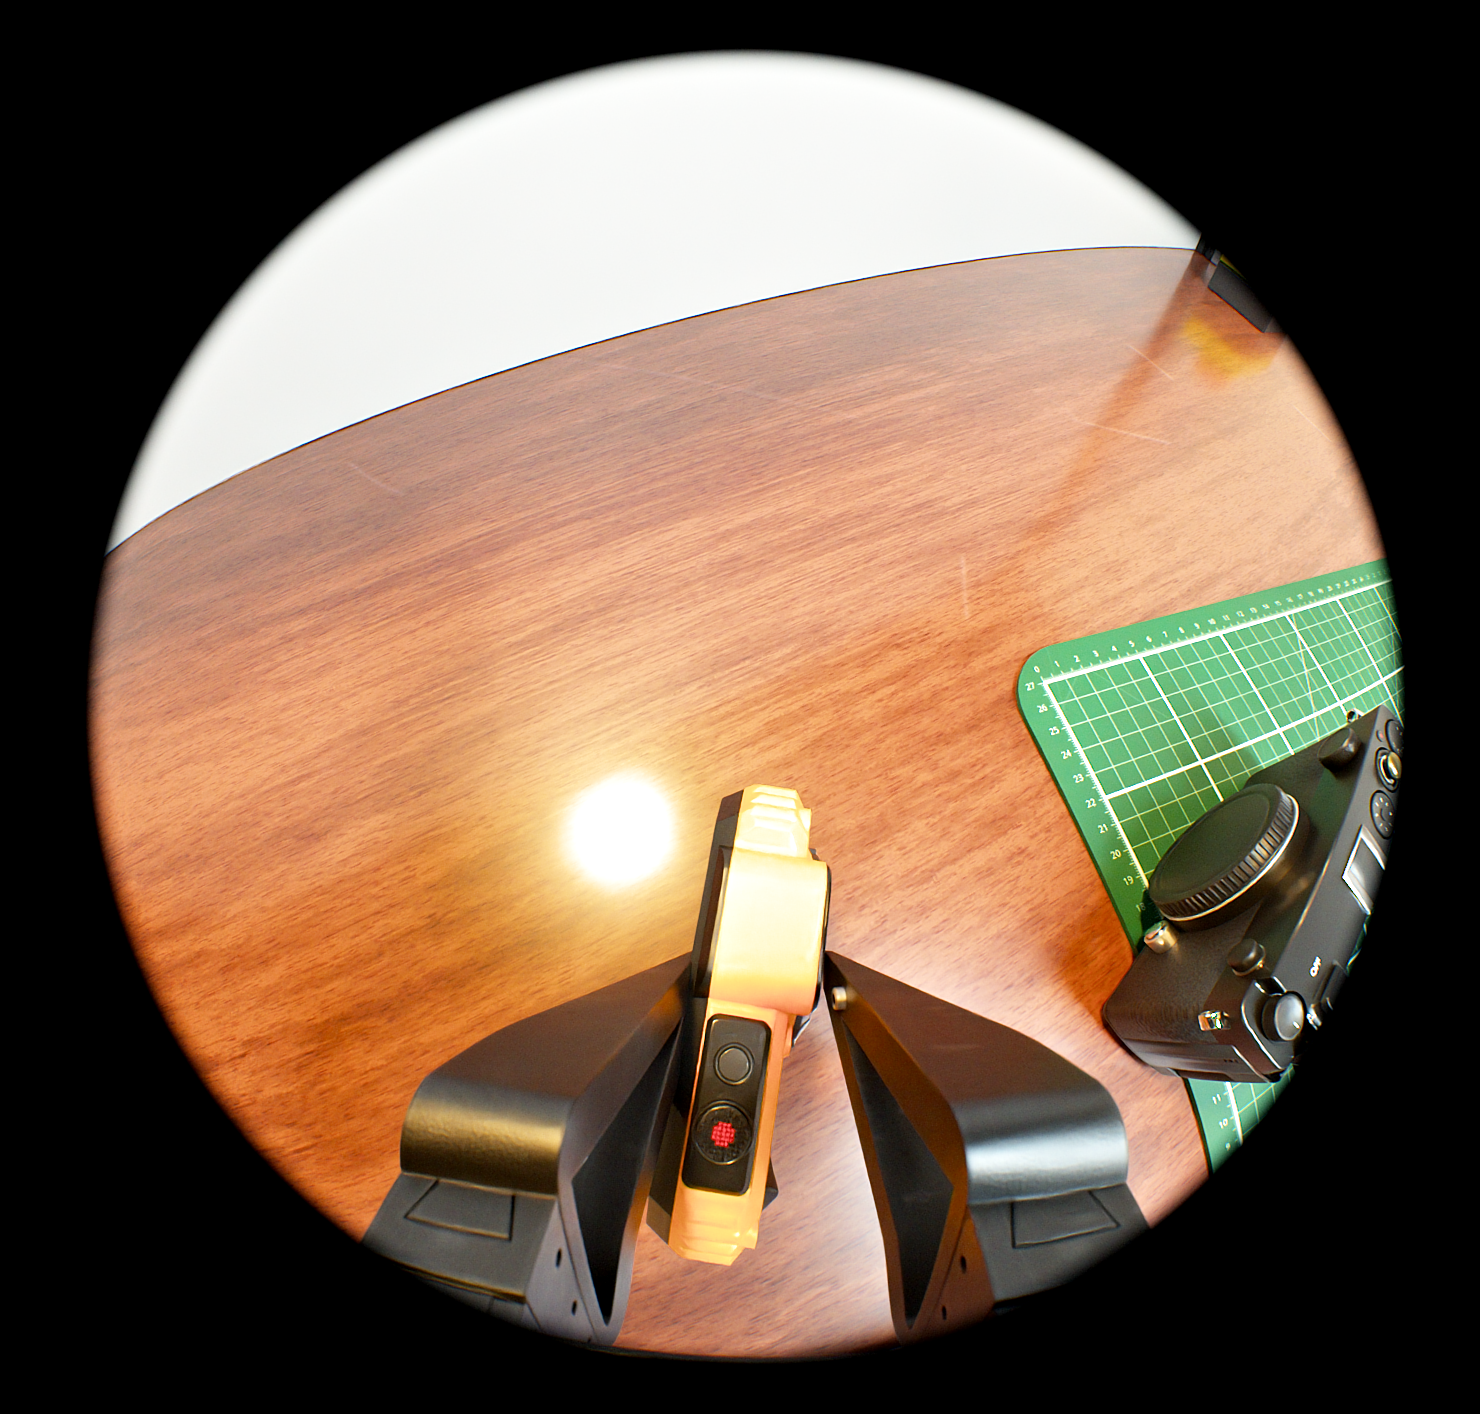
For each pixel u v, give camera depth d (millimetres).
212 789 196
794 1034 134
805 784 205
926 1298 61
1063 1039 170
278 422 261
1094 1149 55
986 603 242
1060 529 263
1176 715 219
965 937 184
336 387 264
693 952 123
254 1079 155
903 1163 86
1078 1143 55
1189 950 153
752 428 285
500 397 293
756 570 246
